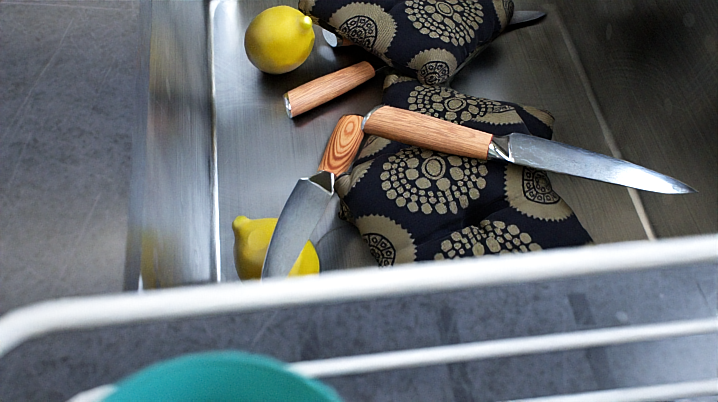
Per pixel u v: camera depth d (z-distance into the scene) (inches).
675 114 22.28
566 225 20.16
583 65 27.95
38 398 11.26
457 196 20.42
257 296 6.94
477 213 20.93
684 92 21.78
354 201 21.03
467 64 28.04
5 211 13.21
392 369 11.71
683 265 13.02
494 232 19.81
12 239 12.87
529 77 27.74
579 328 12.22
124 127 14.43
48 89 14.94
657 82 23.14
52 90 14.93
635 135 24.58
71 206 13.31
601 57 26.60
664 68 22.73
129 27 16.08
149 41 17.38
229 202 23.96
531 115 24.29
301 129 25.88
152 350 11.76
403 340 12.00
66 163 13.87
